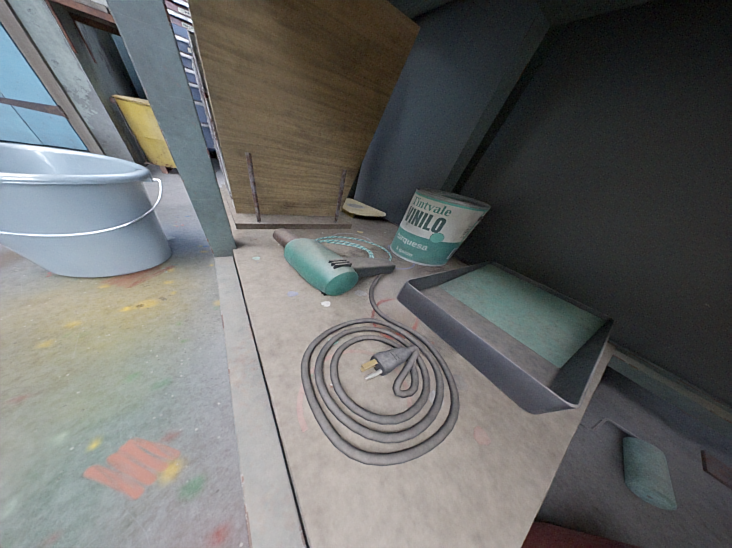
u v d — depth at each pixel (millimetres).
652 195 327
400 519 129
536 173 438
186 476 219
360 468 146
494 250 548
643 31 300
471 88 500
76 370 281
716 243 293
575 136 379
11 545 168
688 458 348
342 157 431
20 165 379
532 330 318
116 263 416
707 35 264
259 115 312
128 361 303
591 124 360
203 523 195
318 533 118
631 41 310
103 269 411
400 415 176
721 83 264
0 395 244
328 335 239
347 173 477
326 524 122
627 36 311
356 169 474
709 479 325
